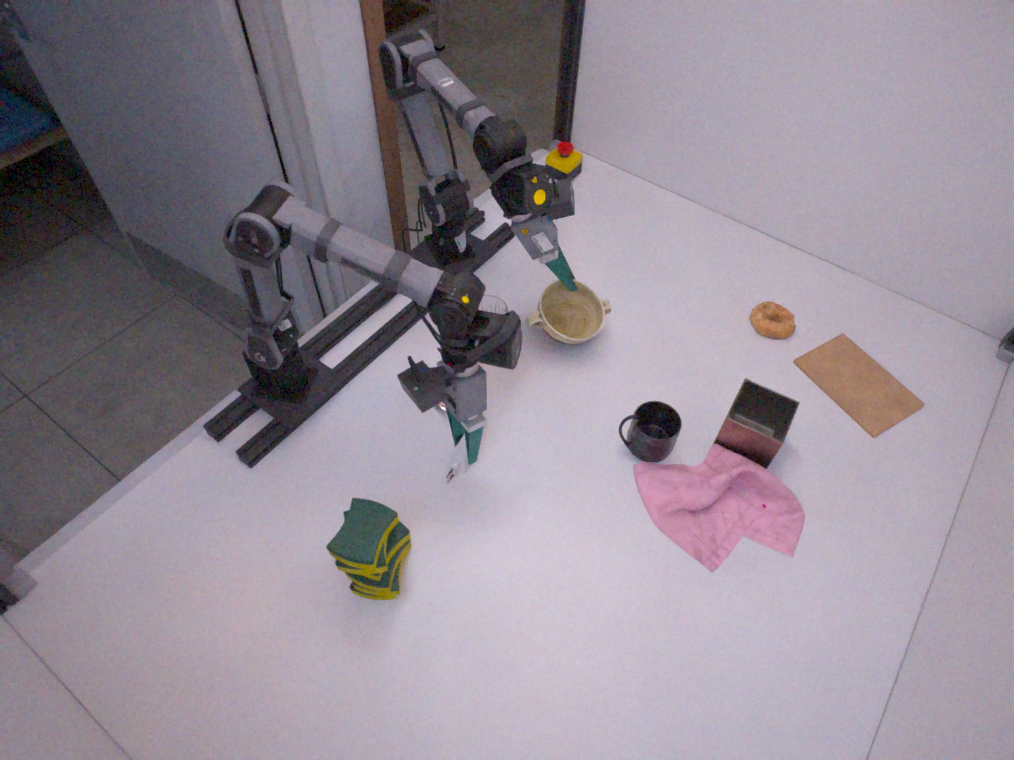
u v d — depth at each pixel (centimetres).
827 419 127.4
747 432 114.2
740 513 114.4
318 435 121.3
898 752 84.9
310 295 197.1
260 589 104.1
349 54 148.5
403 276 89.9
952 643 88.2
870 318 143.7
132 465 210.0
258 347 109.1
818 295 147.4
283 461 117.8
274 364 111.8
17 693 74.6
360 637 100.3
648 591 106.1
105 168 212.8
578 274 148.7
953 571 102.2
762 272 151.2
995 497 103.2
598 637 101.5
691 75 145.2
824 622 104.0
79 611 101.1
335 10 139.7
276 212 88.3
